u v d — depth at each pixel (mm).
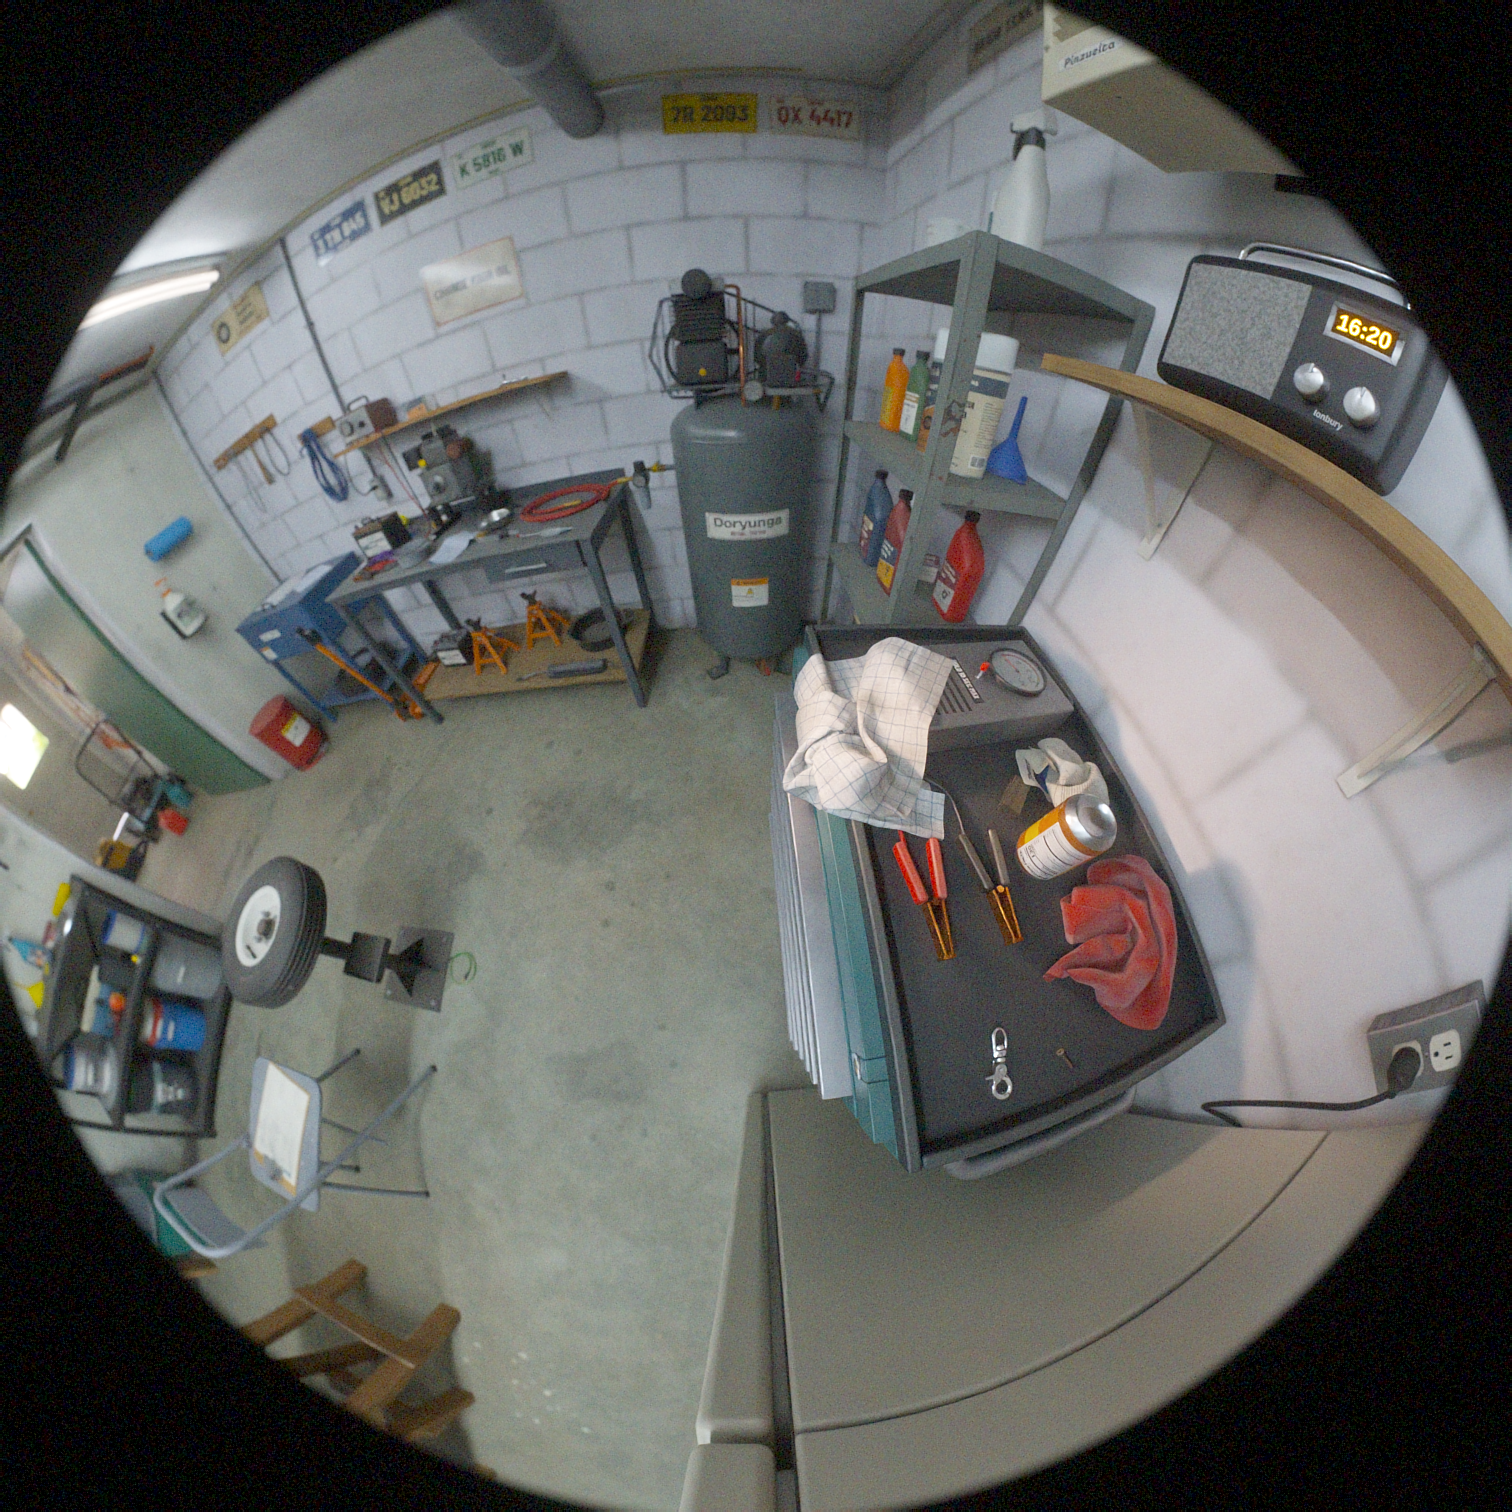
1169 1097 264
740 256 814
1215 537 261
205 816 1341
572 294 850
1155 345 237
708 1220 659
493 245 641
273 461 926
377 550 1177
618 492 1356
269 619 1135
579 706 1816
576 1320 407
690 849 1375
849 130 442
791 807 527
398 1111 736
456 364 942
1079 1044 258
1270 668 223
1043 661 558
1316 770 174
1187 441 256
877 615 813
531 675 1698
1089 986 291
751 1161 459
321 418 894
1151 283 192
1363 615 113
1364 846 116
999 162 255
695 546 1314
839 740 453
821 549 1812
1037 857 342
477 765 1611
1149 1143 214
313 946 567
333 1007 902
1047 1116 209
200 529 858
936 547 955
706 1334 417
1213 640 291
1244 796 259
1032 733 475
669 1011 1041
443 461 1052
